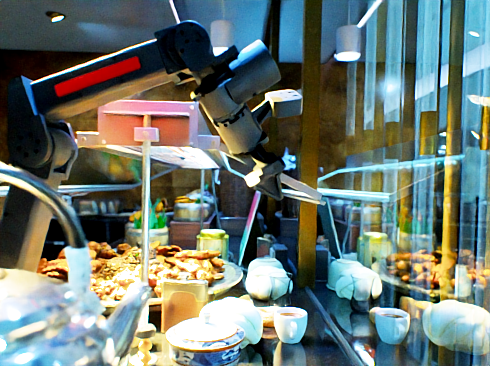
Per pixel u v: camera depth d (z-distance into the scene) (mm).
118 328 417
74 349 300
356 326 894
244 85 532
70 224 374
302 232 1203
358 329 875
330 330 865
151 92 3656
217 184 3054
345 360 718
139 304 435
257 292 1051
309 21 1186
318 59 1190
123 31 3108
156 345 765
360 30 1300
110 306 827
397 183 1184
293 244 2101
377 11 1153
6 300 292
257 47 533
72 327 322
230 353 590
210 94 530
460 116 835
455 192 837
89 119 3642
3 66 3602
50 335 301
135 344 752
